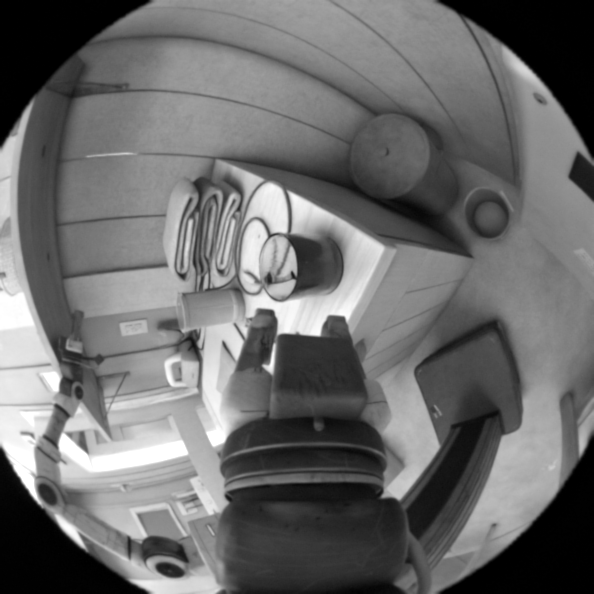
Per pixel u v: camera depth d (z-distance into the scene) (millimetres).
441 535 213
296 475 56
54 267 407
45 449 181
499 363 580
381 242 254
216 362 717
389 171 656
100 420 600
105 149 387
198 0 104
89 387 602
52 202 336
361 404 71
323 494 52
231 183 521
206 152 576
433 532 238
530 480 415
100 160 396
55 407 284
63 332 449
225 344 623
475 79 185
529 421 559
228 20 212
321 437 65
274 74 495
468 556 448
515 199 604
